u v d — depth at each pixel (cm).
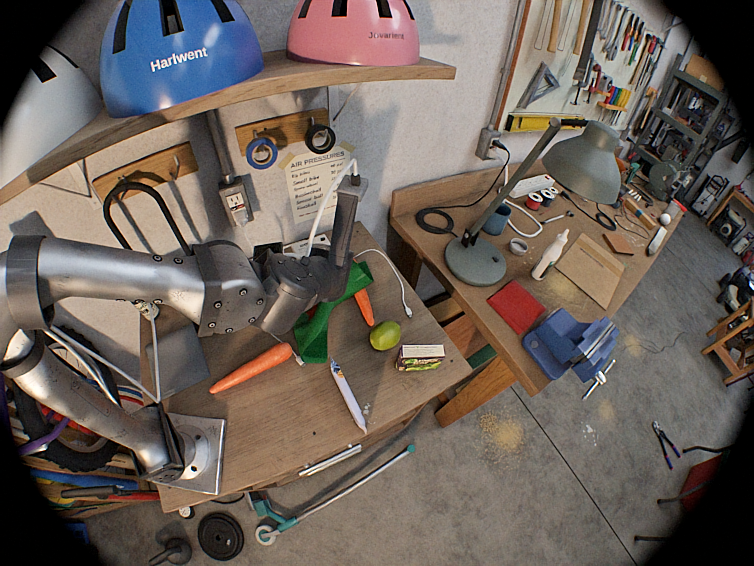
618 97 95.4
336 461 57.0
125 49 14.6
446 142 79.2
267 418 47.9
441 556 85.9
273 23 37.1
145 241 53.4
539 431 122.9
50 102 14.6
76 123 18.6
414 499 103.9
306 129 54.9
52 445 30.6
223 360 54.7
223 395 49.8
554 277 74.2
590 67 74.9
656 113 132.2
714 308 177.3
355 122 61.1
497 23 54.0
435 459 116.3
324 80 26.0
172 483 35.8
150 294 17.3
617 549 73.9
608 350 45.4
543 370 55.2
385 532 93.8
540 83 74.4
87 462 37.9
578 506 94.1
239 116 47.2
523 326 62.7
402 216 87.7
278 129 51.8
